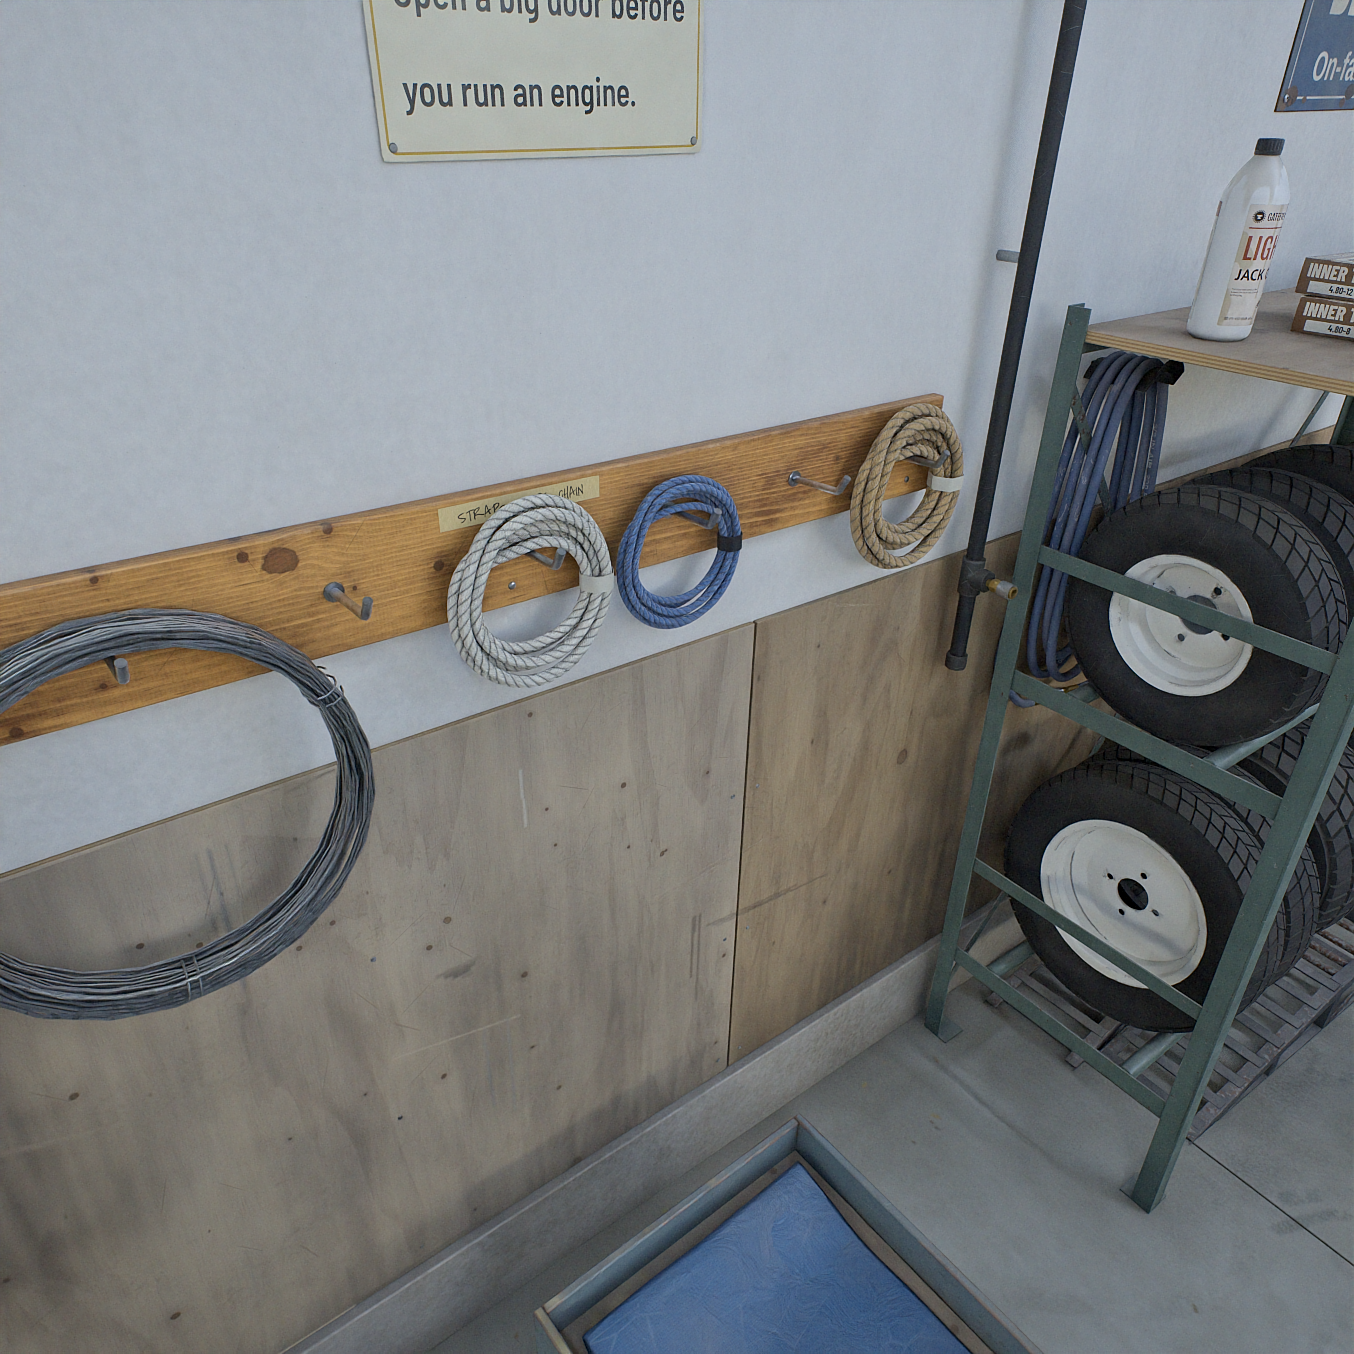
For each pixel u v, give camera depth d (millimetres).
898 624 1679
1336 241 2065
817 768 1707
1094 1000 2020
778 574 1466
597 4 978
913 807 1955
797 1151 1677
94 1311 1249
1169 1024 1898
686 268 1161
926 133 1296
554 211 1038
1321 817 1945
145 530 927
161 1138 1204
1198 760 1577
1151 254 1699
